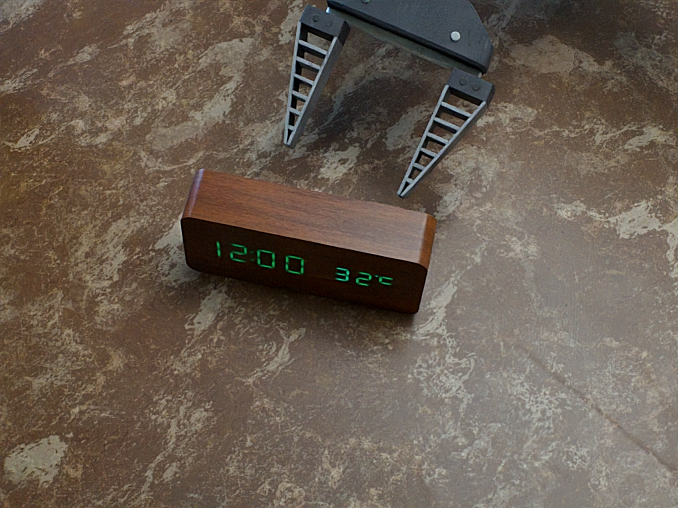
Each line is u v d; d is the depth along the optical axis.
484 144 0.830
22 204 0.788
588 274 0.787
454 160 0.822
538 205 0.809
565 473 0.722
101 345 0.745
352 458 0.720
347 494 0.709
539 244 0.795
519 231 0.799
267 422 0.727
